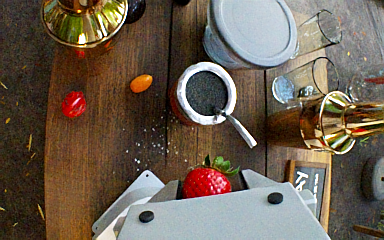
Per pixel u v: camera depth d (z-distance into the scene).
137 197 0.300
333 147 0.295
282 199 0.082
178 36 0.405
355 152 1.788
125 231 0.081
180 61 0.402
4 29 1.056
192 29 0.415
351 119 0.264
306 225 0.068
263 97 0.447
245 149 0.424
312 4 1.800
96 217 0.334
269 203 0.084
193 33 0.415
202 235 0.074
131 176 0.358
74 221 0.323
